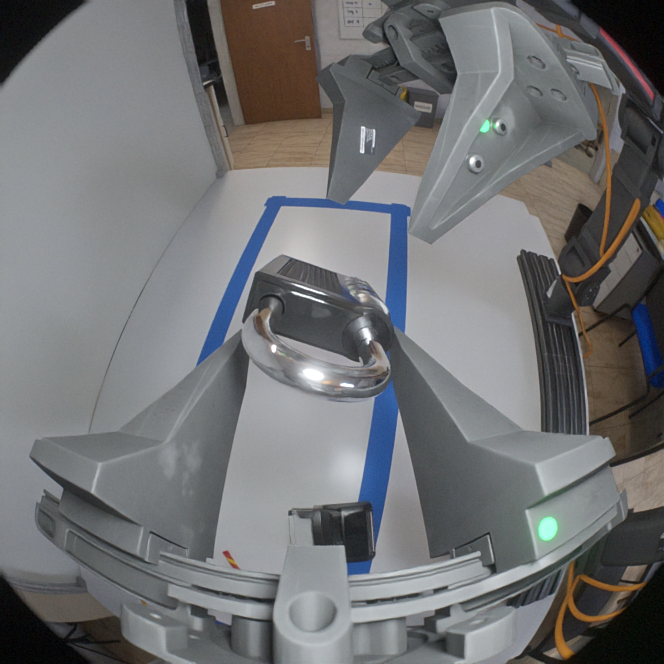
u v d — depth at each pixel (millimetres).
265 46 1645
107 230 363
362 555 239
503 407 345
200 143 549
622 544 60
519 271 458
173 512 50
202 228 562
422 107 2091
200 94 445
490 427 56
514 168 64
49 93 95
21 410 200
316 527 256
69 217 269
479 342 396
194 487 62
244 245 521
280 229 535
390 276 463
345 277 139
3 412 159
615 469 722
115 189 351
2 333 169
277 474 328
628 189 131
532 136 61
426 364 80
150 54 244
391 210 545
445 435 63
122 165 345
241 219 562
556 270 420
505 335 398
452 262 472
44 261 240
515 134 63
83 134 224
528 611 156
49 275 256
